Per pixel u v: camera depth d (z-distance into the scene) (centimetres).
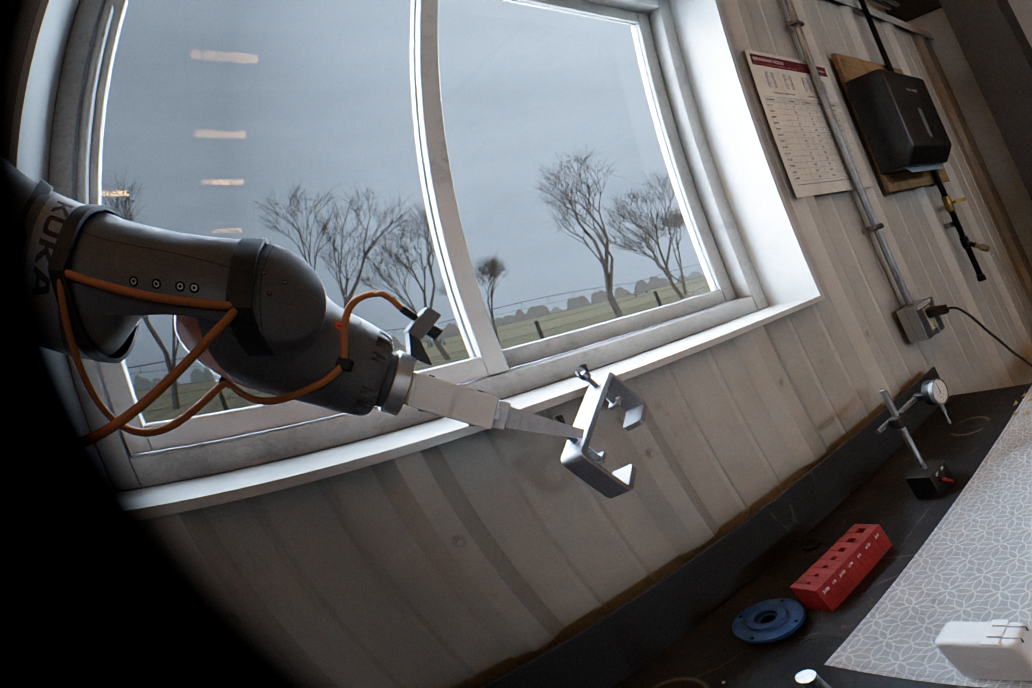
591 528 44.8
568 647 27.4
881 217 146.5
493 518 35.7
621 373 61.6
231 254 17.5
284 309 19.6
